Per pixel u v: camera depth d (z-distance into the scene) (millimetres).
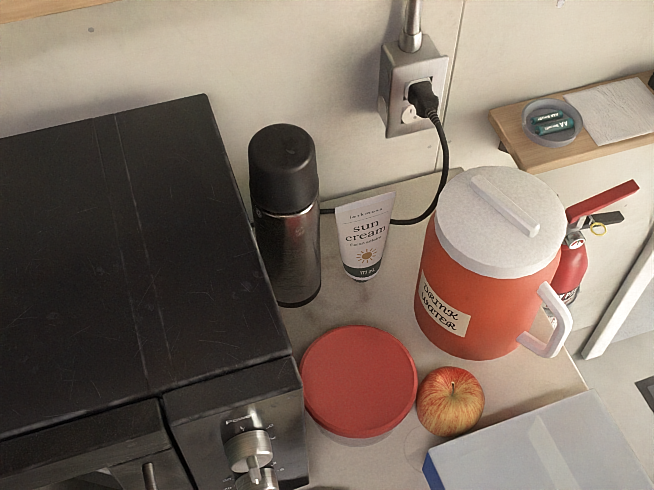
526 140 985
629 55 1027
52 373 608
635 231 1464
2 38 709
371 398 814
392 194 862
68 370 610
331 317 947
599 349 1868
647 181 1322
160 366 611
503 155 1120
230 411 598
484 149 1092
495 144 1091
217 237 686
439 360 912
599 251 1484
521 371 903
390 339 854
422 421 841
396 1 824
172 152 746
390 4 824
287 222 803
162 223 695
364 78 901
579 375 900
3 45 715
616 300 1681
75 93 785
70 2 474
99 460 592
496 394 886
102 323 635
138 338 627
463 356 899
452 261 792
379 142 1005
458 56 923
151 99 823
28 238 686
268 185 761
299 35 818
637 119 1003
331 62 864
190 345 622
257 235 856
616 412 1824
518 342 898
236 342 624
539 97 1031
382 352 846
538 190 796
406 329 937
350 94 915
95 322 635
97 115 817
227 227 692
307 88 885
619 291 1660
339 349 848
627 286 1624
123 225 694
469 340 865
